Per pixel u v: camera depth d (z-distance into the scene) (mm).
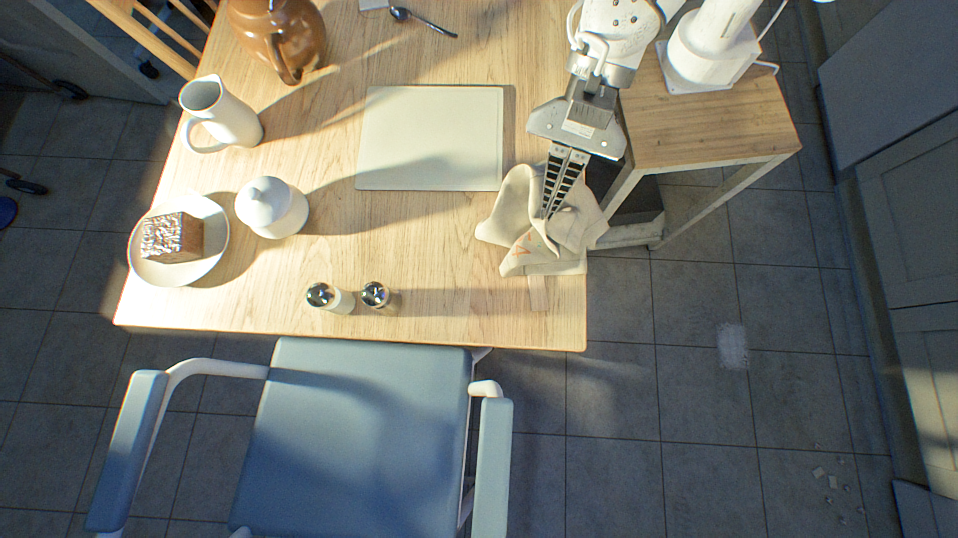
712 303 1284
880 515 1107
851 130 1261
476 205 581
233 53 667
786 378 1215
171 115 1514
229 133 561
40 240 1369
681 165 699
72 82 1462
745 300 1286
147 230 525
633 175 714
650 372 1224
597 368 1229
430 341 525
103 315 1291
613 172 1149
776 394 1202
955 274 959
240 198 510
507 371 1228
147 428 449
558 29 675
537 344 522
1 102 1538
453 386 607
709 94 717
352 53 664
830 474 1137
